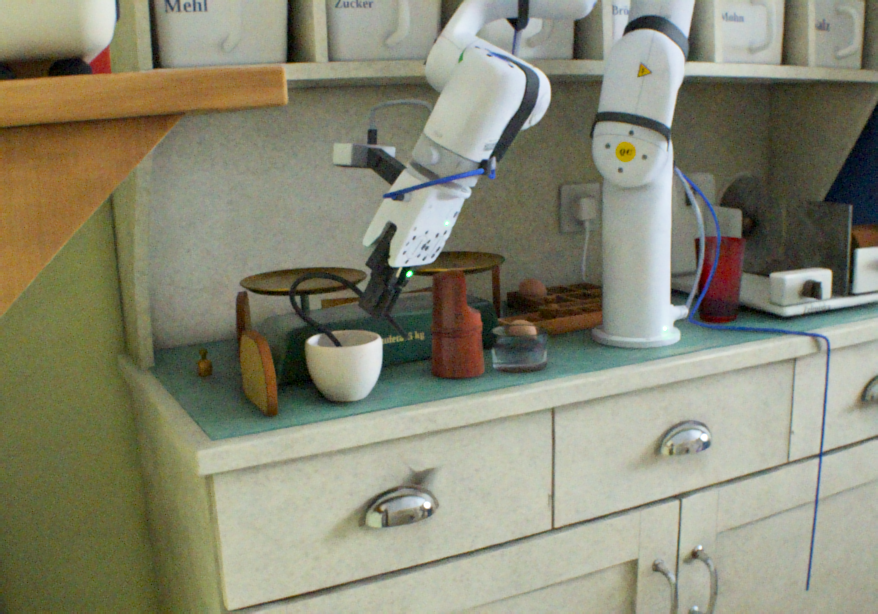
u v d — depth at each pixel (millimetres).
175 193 1388
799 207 1549
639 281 1301
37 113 416
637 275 1299
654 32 1163
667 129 1177
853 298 1487
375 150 1064
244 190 1433
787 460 1415
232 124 1403
